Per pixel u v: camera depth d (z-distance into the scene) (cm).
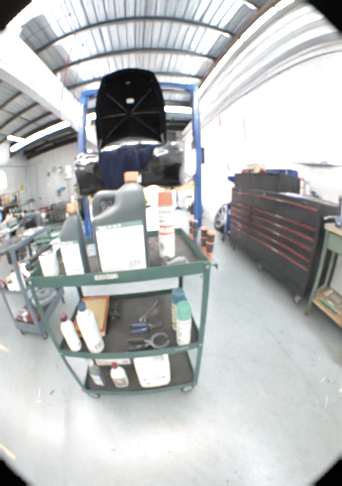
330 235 92.8
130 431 58.3
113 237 48.6
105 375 81.5
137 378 82.4
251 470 26.2
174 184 212.2
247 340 117.1
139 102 206.8
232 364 99.3
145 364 70.4
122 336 72.7
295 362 82.3
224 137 367.3
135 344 68.6
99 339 62.3
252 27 101.9
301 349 90.2
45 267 47.1
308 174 149.9
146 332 75.8
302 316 122.9
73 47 145.3
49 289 152.9
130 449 47.3
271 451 32.1
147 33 172.6
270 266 183.7
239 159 321.0
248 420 57.6
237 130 303.3
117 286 204.0
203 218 570.5
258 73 171.0
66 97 266.1
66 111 286.0
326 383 50.2
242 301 165.1
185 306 63.0
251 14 77.2
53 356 96.2
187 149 711.6
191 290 192.8
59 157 645.8
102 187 182.5
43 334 107.2
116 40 175.7
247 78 198.4
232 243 285.5
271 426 47.6
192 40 199.0
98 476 25.2
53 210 718.2
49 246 69.7
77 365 95.6
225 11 93.5
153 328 78.3
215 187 469.8
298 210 129.2
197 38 189.7
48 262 47.5
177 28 161.4
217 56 245.5
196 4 89.2
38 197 674.2
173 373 86.2
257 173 198.6
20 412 36.5
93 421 58.9
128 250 51.2
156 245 73.5
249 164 245.7
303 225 121.9
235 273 221.3
